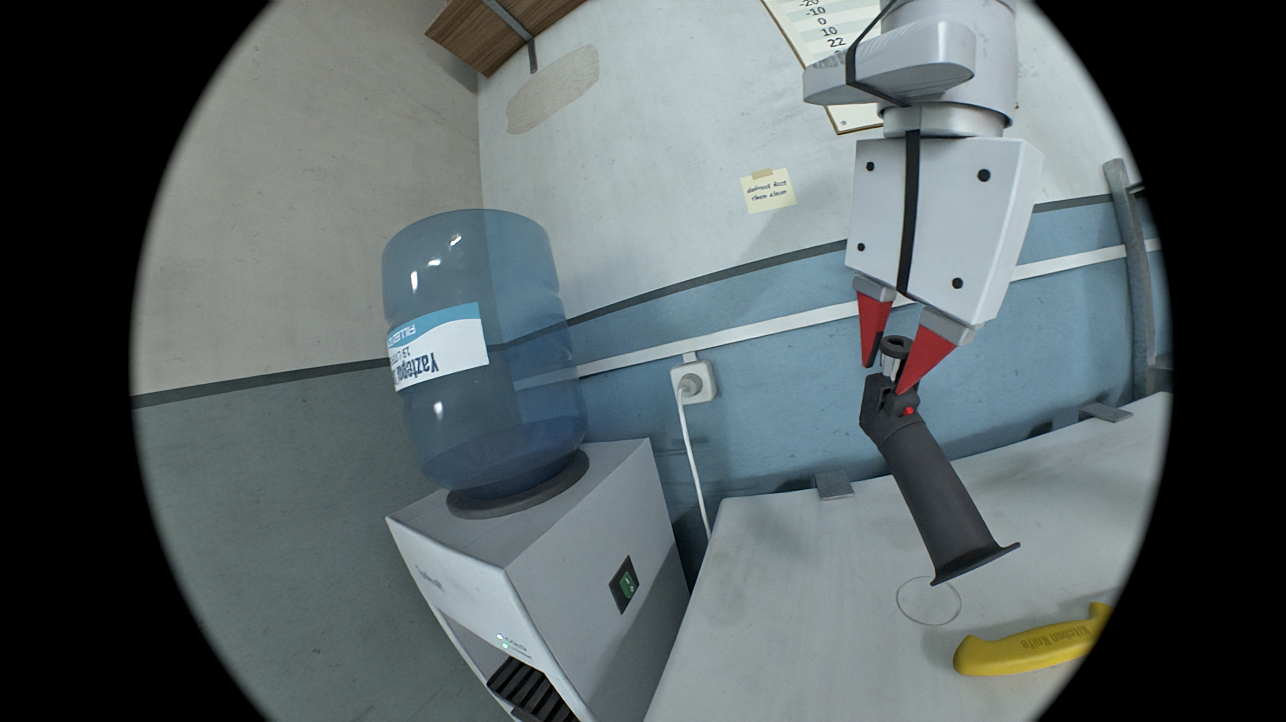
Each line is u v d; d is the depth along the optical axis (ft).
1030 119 0.706
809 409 1.575
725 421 1.777
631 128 1.730
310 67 0.772
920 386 1.300
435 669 1.071
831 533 0.942
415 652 1.027
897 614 0.505
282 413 0.833
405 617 1.080
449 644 1.229
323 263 1.087
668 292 1.806
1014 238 0.245
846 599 0.632
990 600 0.379
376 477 1.232
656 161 1.706
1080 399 0.810
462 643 1.029
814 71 0.310
